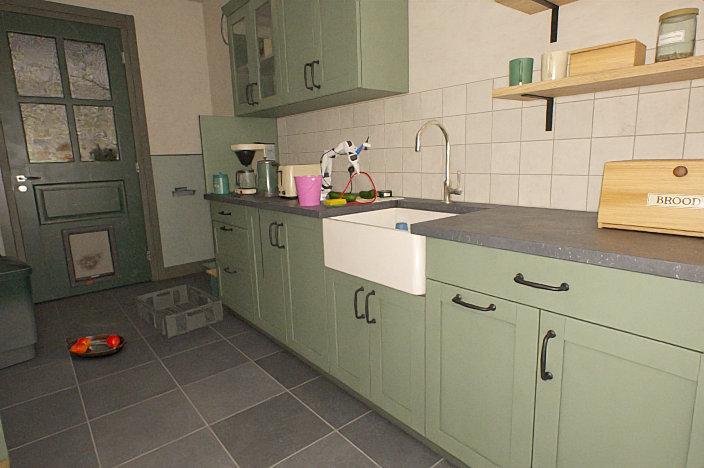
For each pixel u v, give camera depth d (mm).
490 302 1195
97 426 1780
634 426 948
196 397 1974
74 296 3539
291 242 2074
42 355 2466
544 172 1587
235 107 2888
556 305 1043
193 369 2241
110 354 2417
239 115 2882
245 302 2655
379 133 2268
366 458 1539
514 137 1661
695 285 816
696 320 823
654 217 1060
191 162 4025
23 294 2332
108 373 2228
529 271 1087
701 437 844
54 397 2014
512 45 1623
